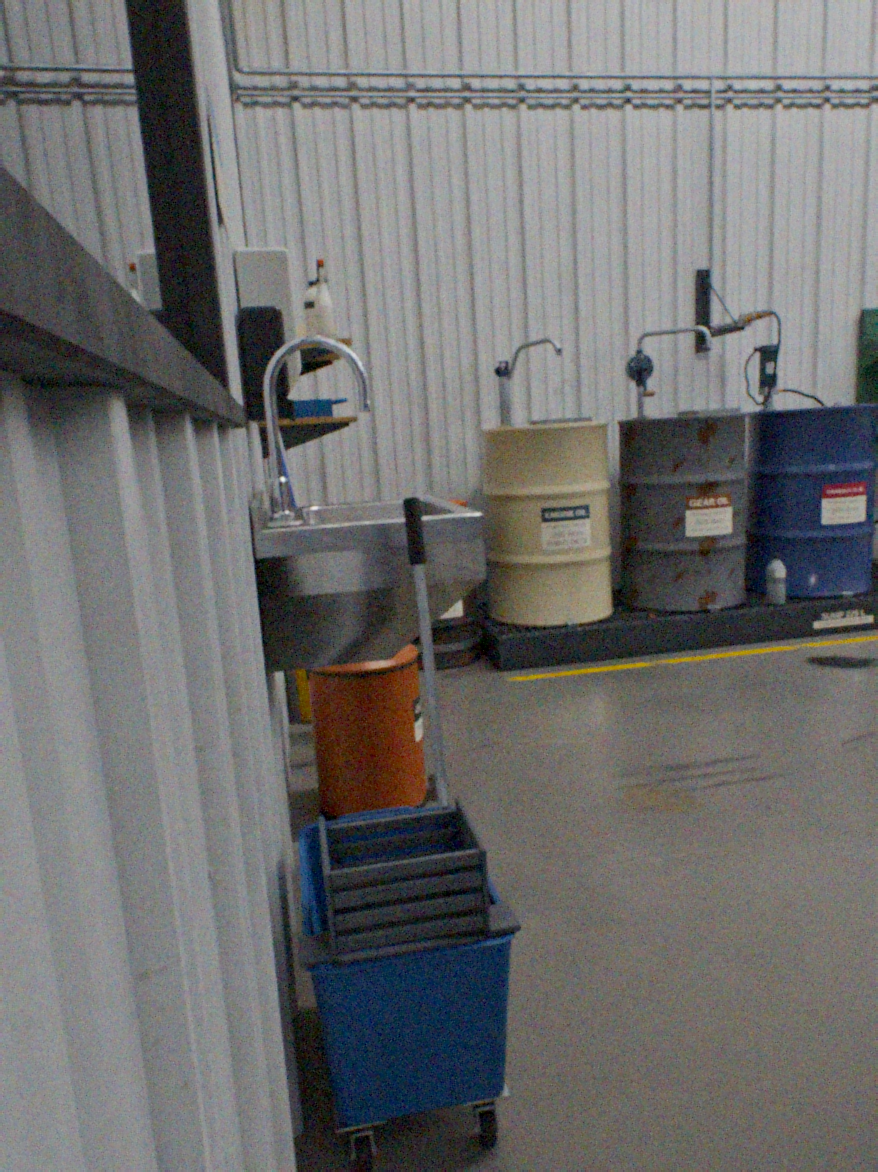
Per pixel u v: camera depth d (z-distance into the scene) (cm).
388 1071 116.5
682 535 377.1
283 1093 96.4
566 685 335.6
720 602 383.6
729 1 407.1
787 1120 124.5
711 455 370.0
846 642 371.9
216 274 122.9
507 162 401.9
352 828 126.0
